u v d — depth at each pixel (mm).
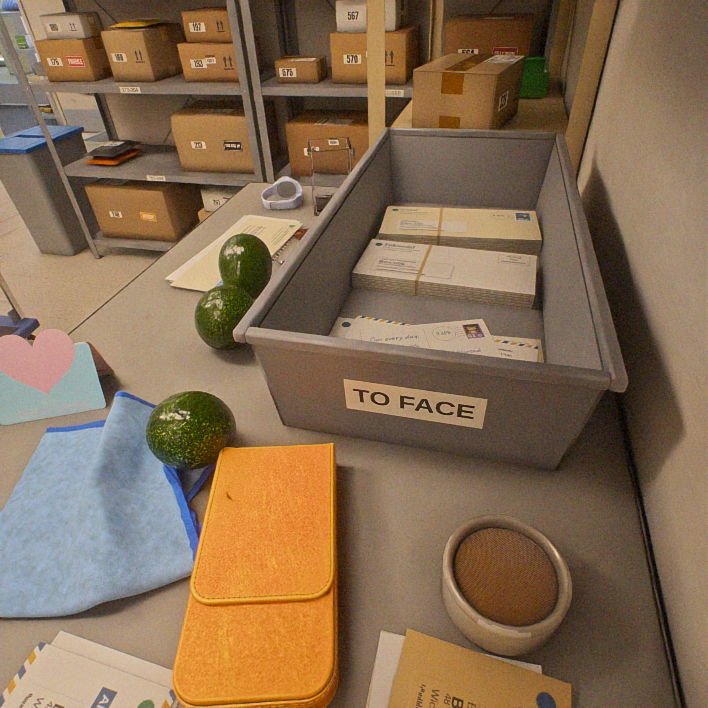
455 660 318
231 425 430
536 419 395
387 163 859
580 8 1293
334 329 605
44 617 355
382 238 759
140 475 435
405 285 660
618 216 619
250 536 358
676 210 428
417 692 305
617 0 789
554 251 625
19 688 318
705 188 375
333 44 1858
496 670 313
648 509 399
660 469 387
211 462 425
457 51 1763
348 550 386
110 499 392
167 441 395
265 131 2052
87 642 339
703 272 359
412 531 396
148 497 415
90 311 2336
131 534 381
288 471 402
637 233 530
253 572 336
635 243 533
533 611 314
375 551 384
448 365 366
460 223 769
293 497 383
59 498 423
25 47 4853
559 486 424
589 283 440
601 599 349
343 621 345
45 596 358
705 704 281
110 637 343
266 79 2106
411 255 705
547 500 413
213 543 354
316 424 476
